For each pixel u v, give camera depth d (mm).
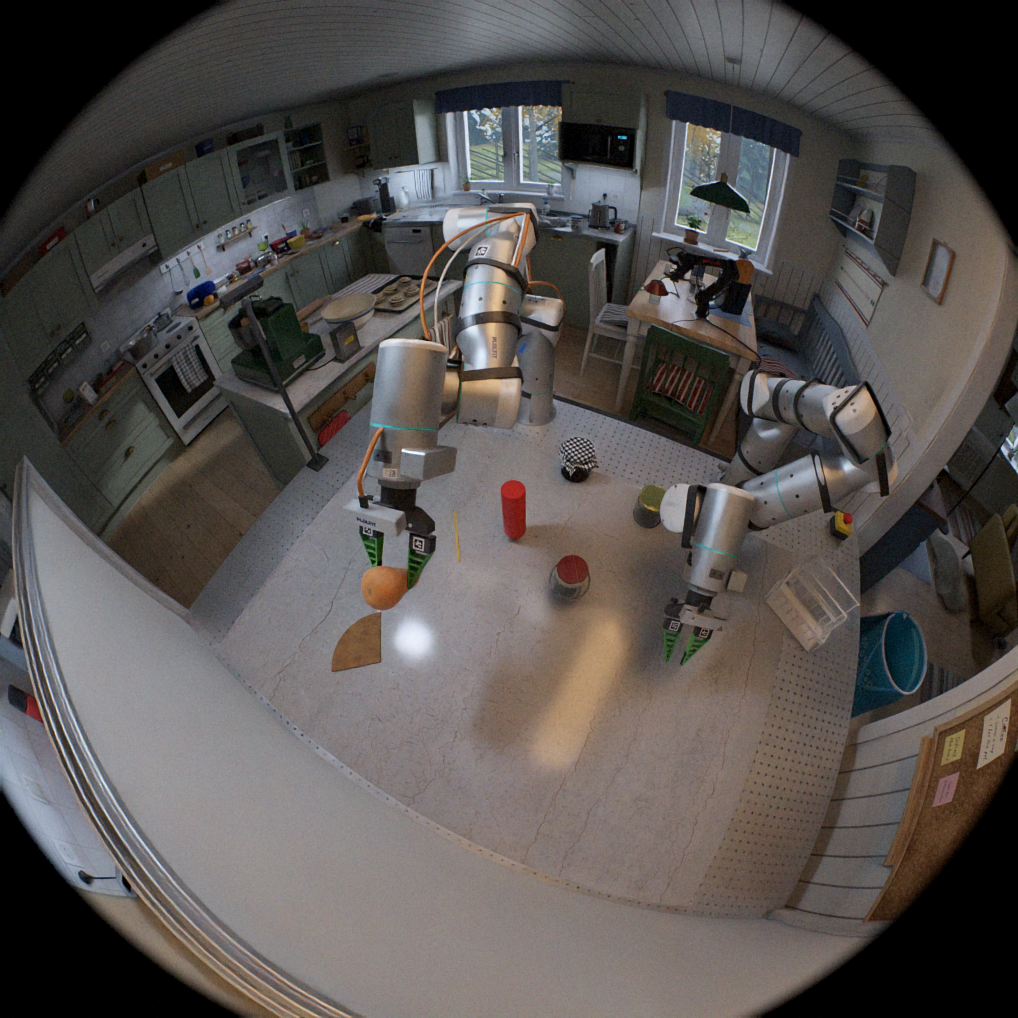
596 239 2375
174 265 2008
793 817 516
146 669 389
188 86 461
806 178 1472
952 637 1215
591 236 2374
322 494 1149
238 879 151
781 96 936
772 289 2364
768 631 825
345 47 842
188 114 810
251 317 771
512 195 2842
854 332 1488
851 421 434
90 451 1631
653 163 2085
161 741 264
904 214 659
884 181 750
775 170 1655
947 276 497
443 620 903
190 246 2056
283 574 979
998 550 1011
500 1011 96
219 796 262
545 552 1005
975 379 467
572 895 480
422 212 3133
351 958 124
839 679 708
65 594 294
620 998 120
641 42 874
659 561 973
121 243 1303
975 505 1828
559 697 784
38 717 353
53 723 105
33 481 360
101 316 1595
